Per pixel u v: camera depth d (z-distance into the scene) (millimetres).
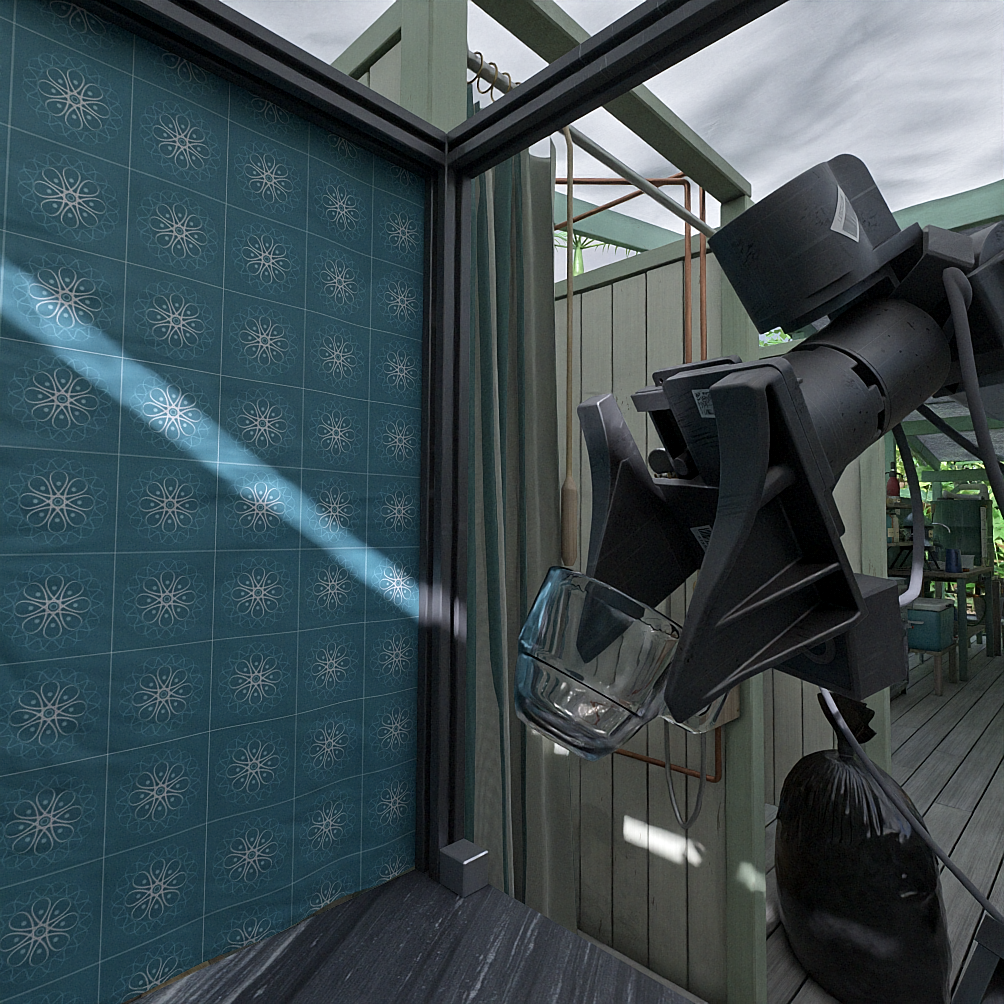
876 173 2716
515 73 1683
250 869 580
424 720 703
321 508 641
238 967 546
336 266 662
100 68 514
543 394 1103
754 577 232
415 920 614
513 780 994
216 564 569
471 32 1499
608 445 290
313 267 641
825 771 1777
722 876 1562
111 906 501
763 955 1510
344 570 663
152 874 523
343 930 598
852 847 1627
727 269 299
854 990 1596
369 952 567
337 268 663
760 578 233
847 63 1835
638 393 294
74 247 498
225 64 566
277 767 598
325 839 638
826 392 261
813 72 1854
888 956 1534
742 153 2343
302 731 618
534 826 981
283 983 528
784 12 1562
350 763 662
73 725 488
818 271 271
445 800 688
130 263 525
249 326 596
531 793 987
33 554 474
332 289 658
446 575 698
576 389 1945
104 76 516
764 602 226
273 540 604
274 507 606
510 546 1033
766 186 2693
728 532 221
